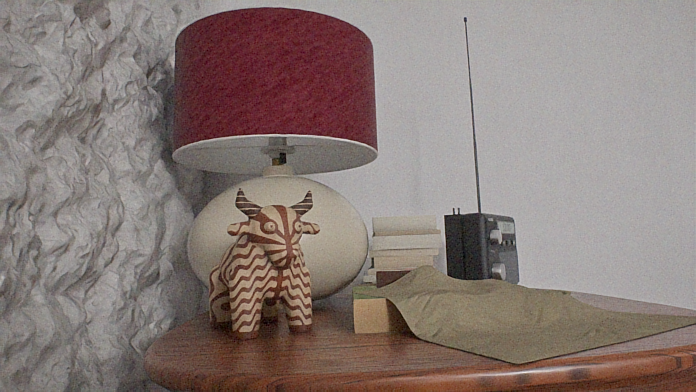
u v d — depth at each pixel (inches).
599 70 57.29
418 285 25.95
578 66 57.02
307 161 44.31
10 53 16.50
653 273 54.87
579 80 56.80
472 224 35.24
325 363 16.74
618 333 19.24
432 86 54.59
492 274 34.98
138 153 31.77
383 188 52.51
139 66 32.73
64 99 19.57
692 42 59.37
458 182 53.55
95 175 24.86
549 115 55.79
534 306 23.99
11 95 17.06
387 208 52.29
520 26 56.80
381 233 35.76
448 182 53.42
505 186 54.11
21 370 16.43
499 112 55.12
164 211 37.44
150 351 19.84
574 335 19.37
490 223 35.93
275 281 22.62
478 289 27.08
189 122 31.11
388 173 52.78
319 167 43.90
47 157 20.05
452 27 55.78
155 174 34.22
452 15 55.97
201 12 52.67
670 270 55.17
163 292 36.17
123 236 27.80
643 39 58.56
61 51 19.82
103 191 24.41
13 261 16.42
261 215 22.44
